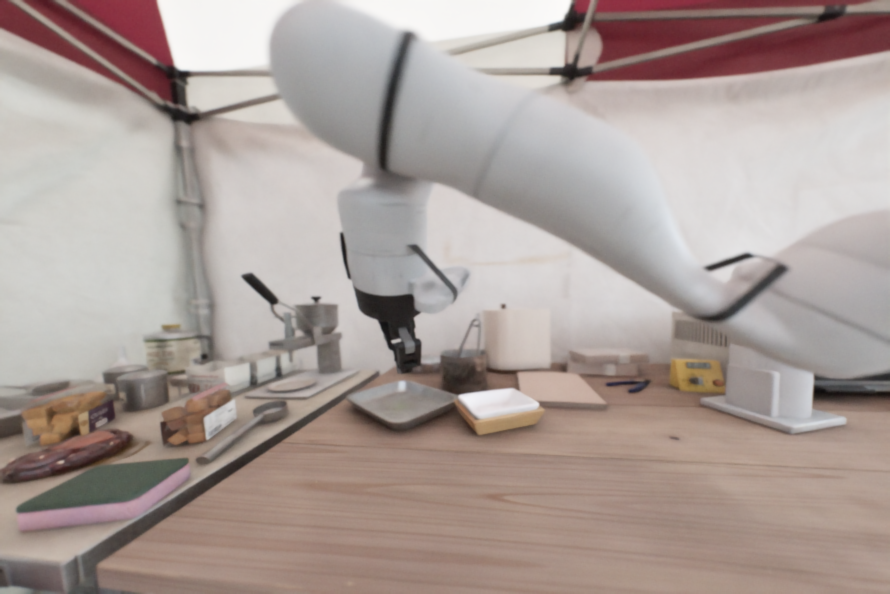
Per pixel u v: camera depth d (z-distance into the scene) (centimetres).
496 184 14.0
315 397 57.3
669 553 20.5
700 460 32.3
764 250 88.4
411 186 19.3
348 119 12.9
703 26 86.2
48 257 74.2
